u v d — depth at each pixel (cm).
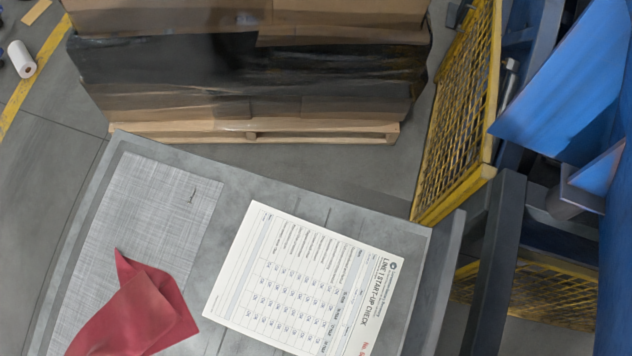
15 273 147.9
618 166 61.4
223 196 74.6
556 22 102.6
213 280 69.2
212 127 165.5
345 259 71.6
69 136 172.5
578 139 78.6
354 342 66.6
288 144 178.3
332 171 175.3
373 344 66.6
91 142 172.3
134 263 68.6
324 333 66.8
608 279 58.9
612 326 48.8
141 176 74.5
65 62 186.8
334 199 75.9
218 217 73.2
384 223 75.0
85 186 164.9
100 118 176.8
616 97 63.2
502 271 77.1
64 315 64.0
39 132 172.1
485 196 89.7
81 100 179.5
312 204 75.3
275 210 73.8
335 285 69.9
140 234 70.7
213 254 70.8
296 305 68.2
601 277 65.8
